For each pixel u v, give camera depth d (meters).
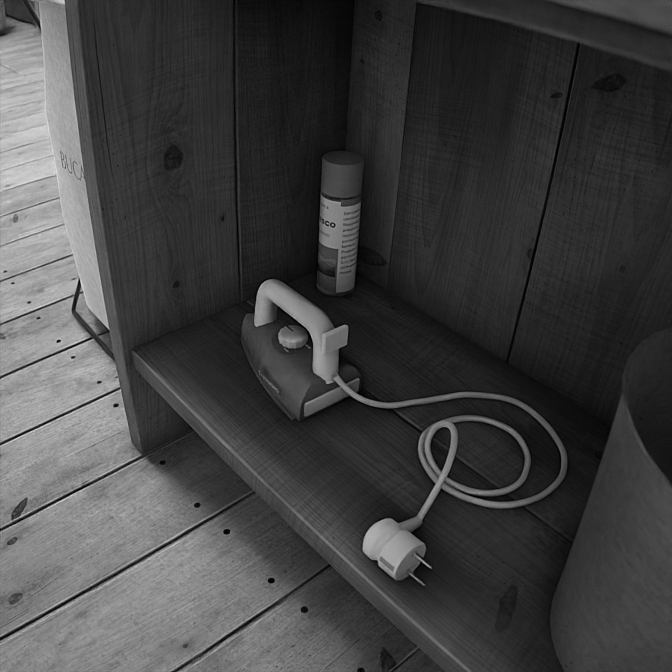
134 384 0.765
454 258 0.755
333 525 0.557
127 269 0.680
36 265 1.191
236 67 0.648
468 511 0.575
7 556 0.691
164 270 0.715
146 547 0.721
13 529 0.722
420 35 0.663
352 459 0.619
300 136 0.753
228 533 0.745
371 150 0.790
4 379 0.931
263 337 0.693
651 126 0.518
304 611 0.670
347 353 0.747
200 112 0.646
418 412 0.675
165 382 0.692
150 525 0.746
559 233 0.635
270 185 0.760
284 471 0.603
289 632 0.649
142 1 0.542
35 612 0.639
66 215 0.916
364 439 0.641
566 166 0.599
